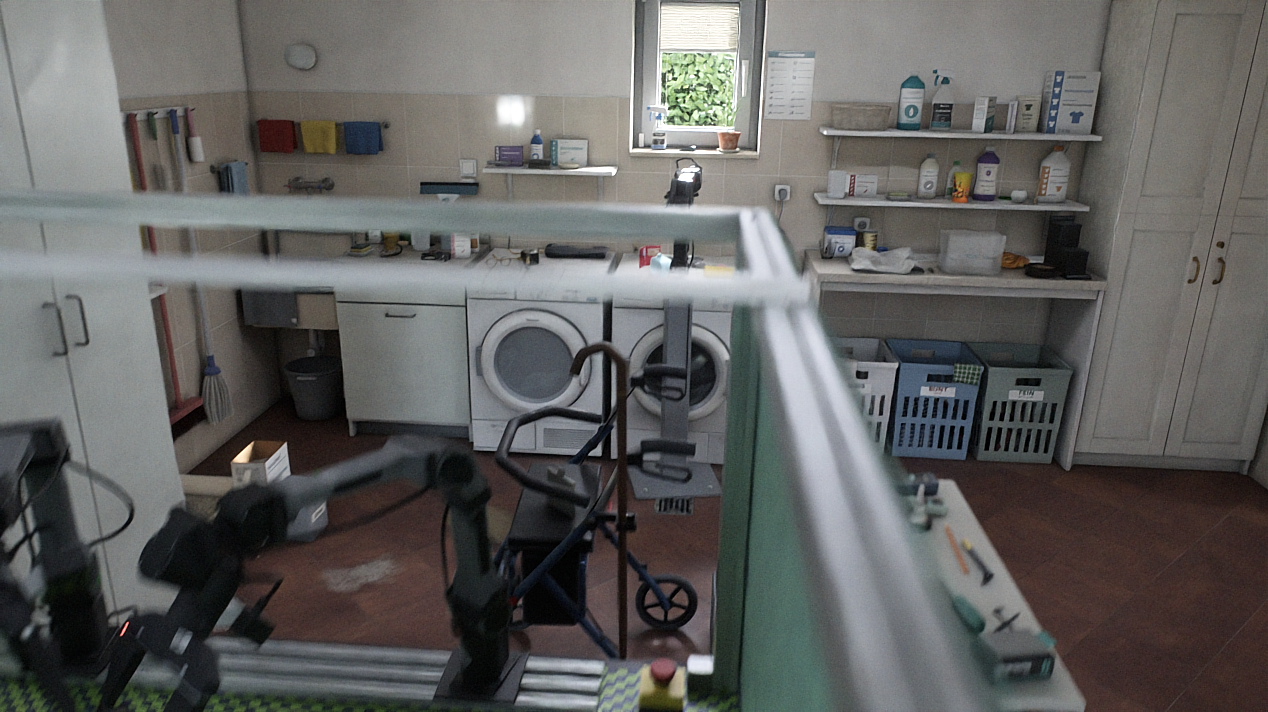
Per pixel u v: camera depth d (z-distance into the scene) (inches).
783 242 40.58
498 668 56.08
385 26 163.72
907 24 156.26
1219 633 114.60
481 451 164.18
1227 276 148.18
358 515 140.71
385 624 113.86
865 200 157.97
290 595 119.69
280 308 166.84
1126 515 144.36
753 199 168.04
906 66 158.44
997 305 170.51
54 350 90.19
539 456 162.49
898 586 13.82
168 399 147.78
